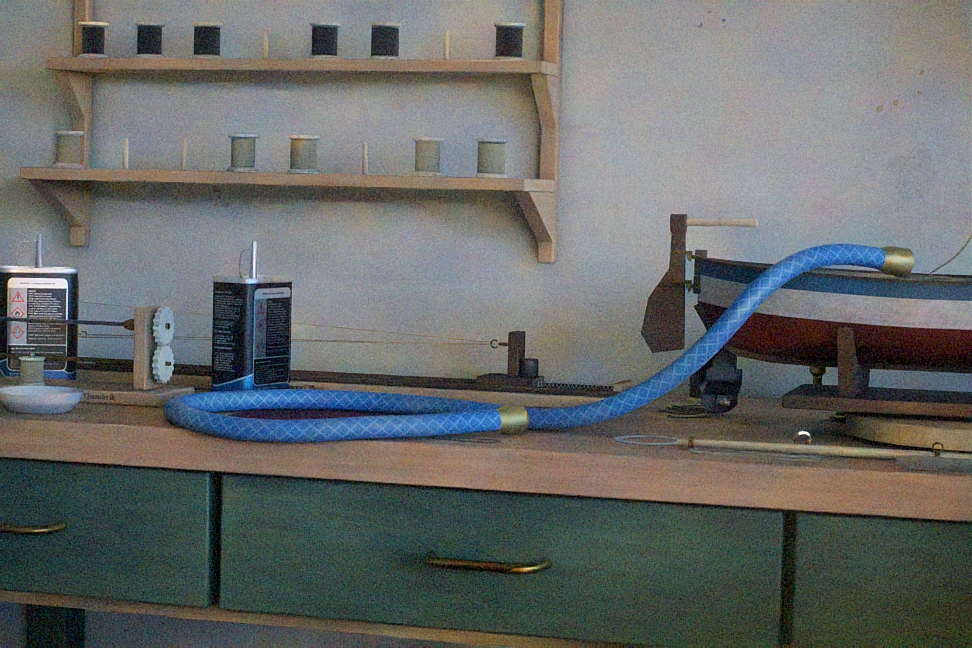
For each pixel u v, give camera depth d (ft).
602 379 6.775
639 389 5.429
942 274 5.811
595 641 5.169
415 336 6.946
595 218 6.754
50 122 7.281
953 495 4.866
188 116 7.134
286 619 5.471
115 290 7.244
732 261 5.795
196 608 5.541
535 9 6.775
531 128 6.799
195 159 7.135
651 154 6.692
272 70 6.779
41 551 5.581
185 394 6.045
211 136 7.114
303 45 7.004
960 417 5.404
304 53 7.005
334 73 6.838
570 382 6.805
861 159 6.507
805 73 6.542
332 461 5.294
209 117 7.113
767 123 6.583
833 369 6.565
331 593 5.354
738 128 6.610
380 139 6.945
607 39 6.713
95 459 5.480
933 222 6.455
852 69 6.501
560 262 6.794
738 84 6.603
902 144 6.470
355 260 6.991
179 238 7.166
